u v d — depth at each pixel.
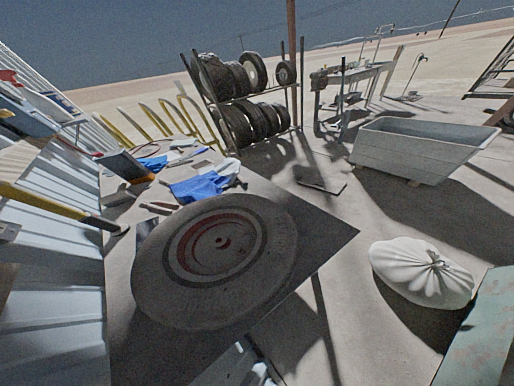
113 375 0.274
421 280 0.832
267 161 2.377
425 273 0.841
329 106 3.360
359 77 2.906
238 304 0.258
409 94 4.027
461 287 0.799
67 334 0.317
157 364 0.278
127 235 0.518
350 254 1.172
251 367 0.708
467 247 1.107
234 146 2.430
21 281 0.322
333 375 0.751
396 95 4.175
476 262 1.031
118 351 0.298
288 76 2.268
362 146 1.694
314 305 0.966
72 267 0.423
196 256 0.385
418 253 0.919
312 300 0.986
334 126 2.064
